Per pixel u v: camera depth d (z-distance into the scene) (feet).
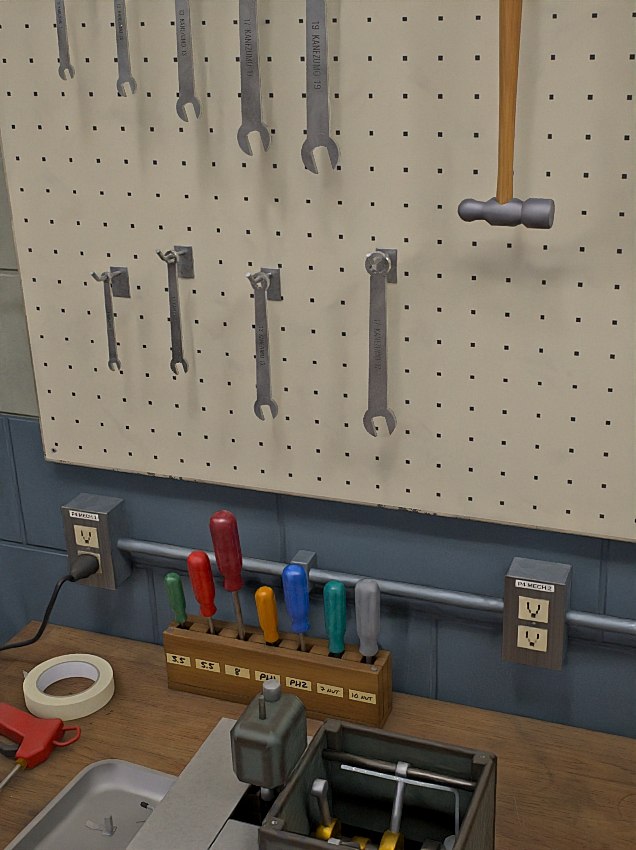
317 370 4.308
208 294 4.359
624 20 3.469
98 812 4.152
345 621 4.509
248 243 4.216
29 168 4.442
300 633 4.552
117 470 4.845
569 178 3.704
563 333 3.904
